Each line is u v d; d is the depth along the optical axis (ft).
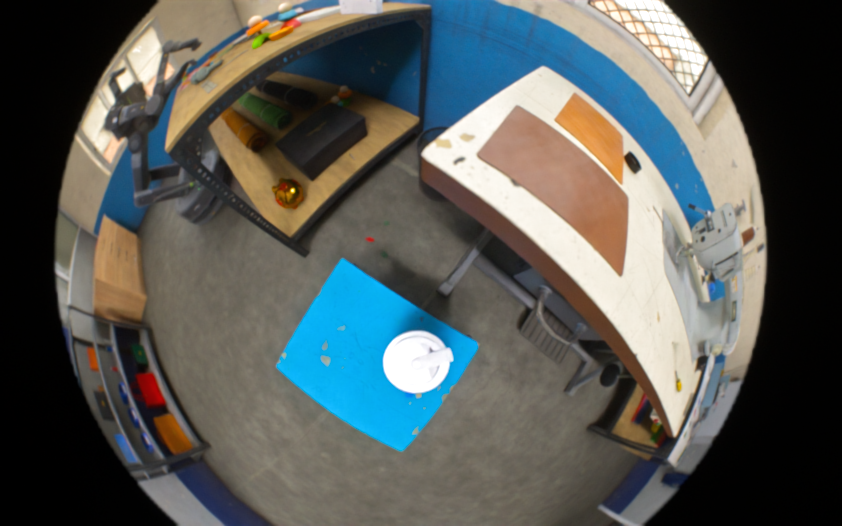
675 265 0.581
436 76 2.396
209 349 2.588
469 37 1.542
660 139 0.762
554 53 1.096
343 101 3.225
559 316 0.886
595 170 0.707
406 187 3.508
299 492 1.781
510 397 2.552
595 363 2.606
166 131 2.953
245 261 3.115
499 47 1.458
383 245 3.217
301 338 1.355
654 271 0.572
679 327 0.460
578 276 0.570
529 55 1.321
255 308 2.890
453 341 1.372
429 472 2.155
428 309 2.960
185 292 2.873
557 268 0.603
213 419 2.086
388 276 3.087
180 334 2.578
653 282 0.556
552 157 0.705
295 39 0.854
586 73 1.019
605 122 0.879
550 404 2.457
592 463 1.740
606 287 0.557
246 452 1.962
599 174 0.702
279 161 2.936
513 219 0.621
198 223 3.109
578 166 0.703
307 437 2.292
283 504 1.516
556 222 0.623
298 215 2.639
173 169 2.299
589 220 0.625
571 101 0.896
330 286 1.470
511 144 0.710
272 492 1.630
